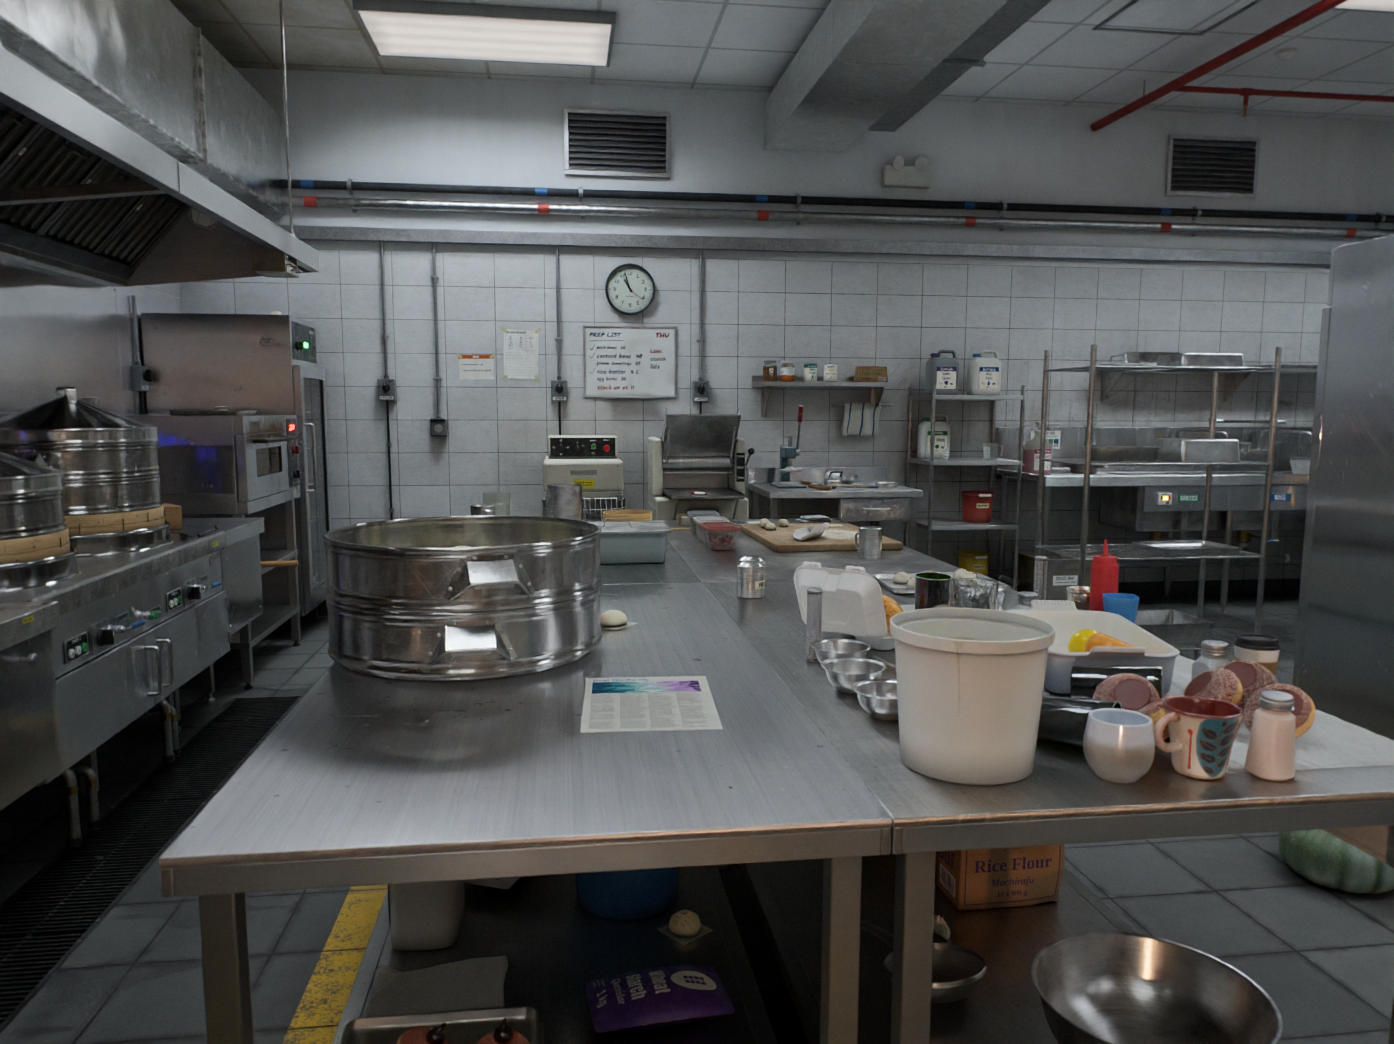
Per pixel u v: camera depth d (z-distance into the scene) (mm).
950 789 1248
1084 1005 1702
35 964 2301
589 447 5738
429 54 5339
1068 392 6637
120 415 3366
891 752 1382
